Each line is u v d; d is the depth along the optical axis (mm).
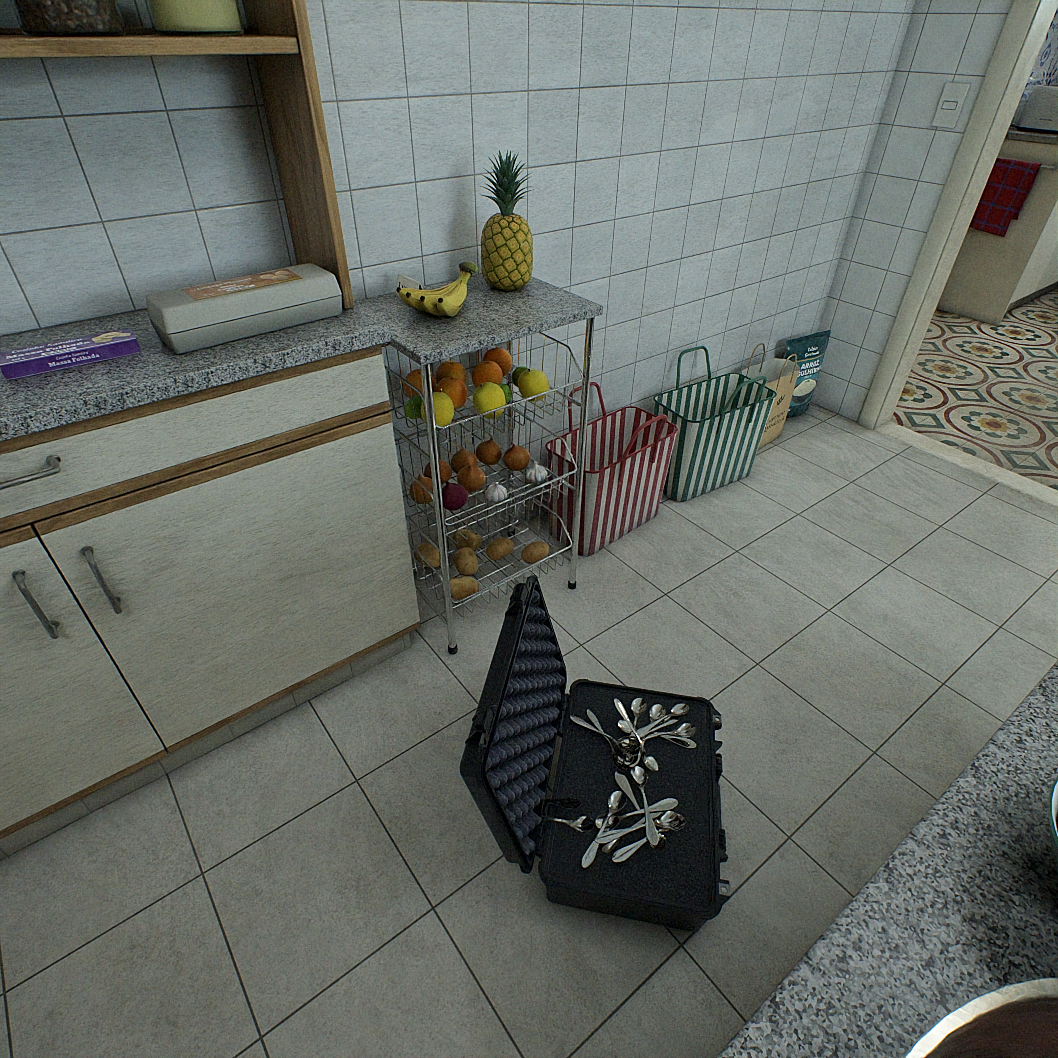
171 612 1178
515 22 1333
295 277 1110
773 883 1269
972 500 2297
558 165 1564
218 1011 1097
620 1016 1098
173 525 1097
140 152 1070
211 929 1195
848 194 2362
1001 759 478
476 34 1298
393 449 1298
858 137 2228
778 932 1201
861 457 2517
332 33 1149
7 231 1019
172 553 1121
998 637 1785
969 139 2064
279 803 1388
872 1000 359
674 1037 1076
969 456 2531
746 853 1315
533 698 1247
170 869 1278
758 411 2190
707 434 2111
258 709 1509
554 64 1429
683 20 1573
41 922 1202
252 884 1258
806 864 1299
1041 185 3250
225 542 1173
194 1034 1072
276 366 1050
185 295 1035
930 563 2027
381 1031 1078
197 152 1117
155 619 1165
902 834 1349
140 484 1029
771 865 1296
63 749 1184
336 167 1264
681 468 2172
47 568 1007
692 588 1926
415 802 1393
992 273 3551
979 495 2322
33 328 1101
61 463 945
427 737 1519
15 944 1173
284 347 1056
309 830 1342
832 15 1865
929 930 387
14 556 970
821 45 1899
